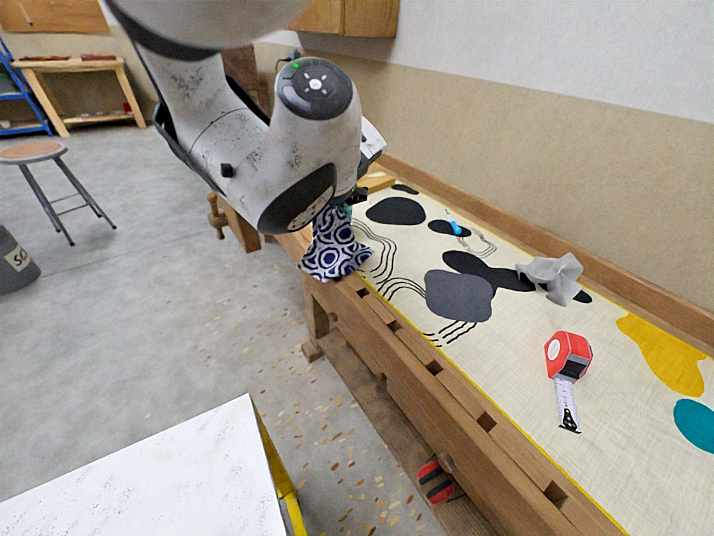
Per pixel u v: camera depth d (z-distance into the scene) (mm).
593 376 468
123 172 2965
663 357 503
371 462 1091
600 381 462
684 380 470
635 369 482
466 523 843
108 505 345
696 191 575
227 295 1714
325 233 617
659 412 426
